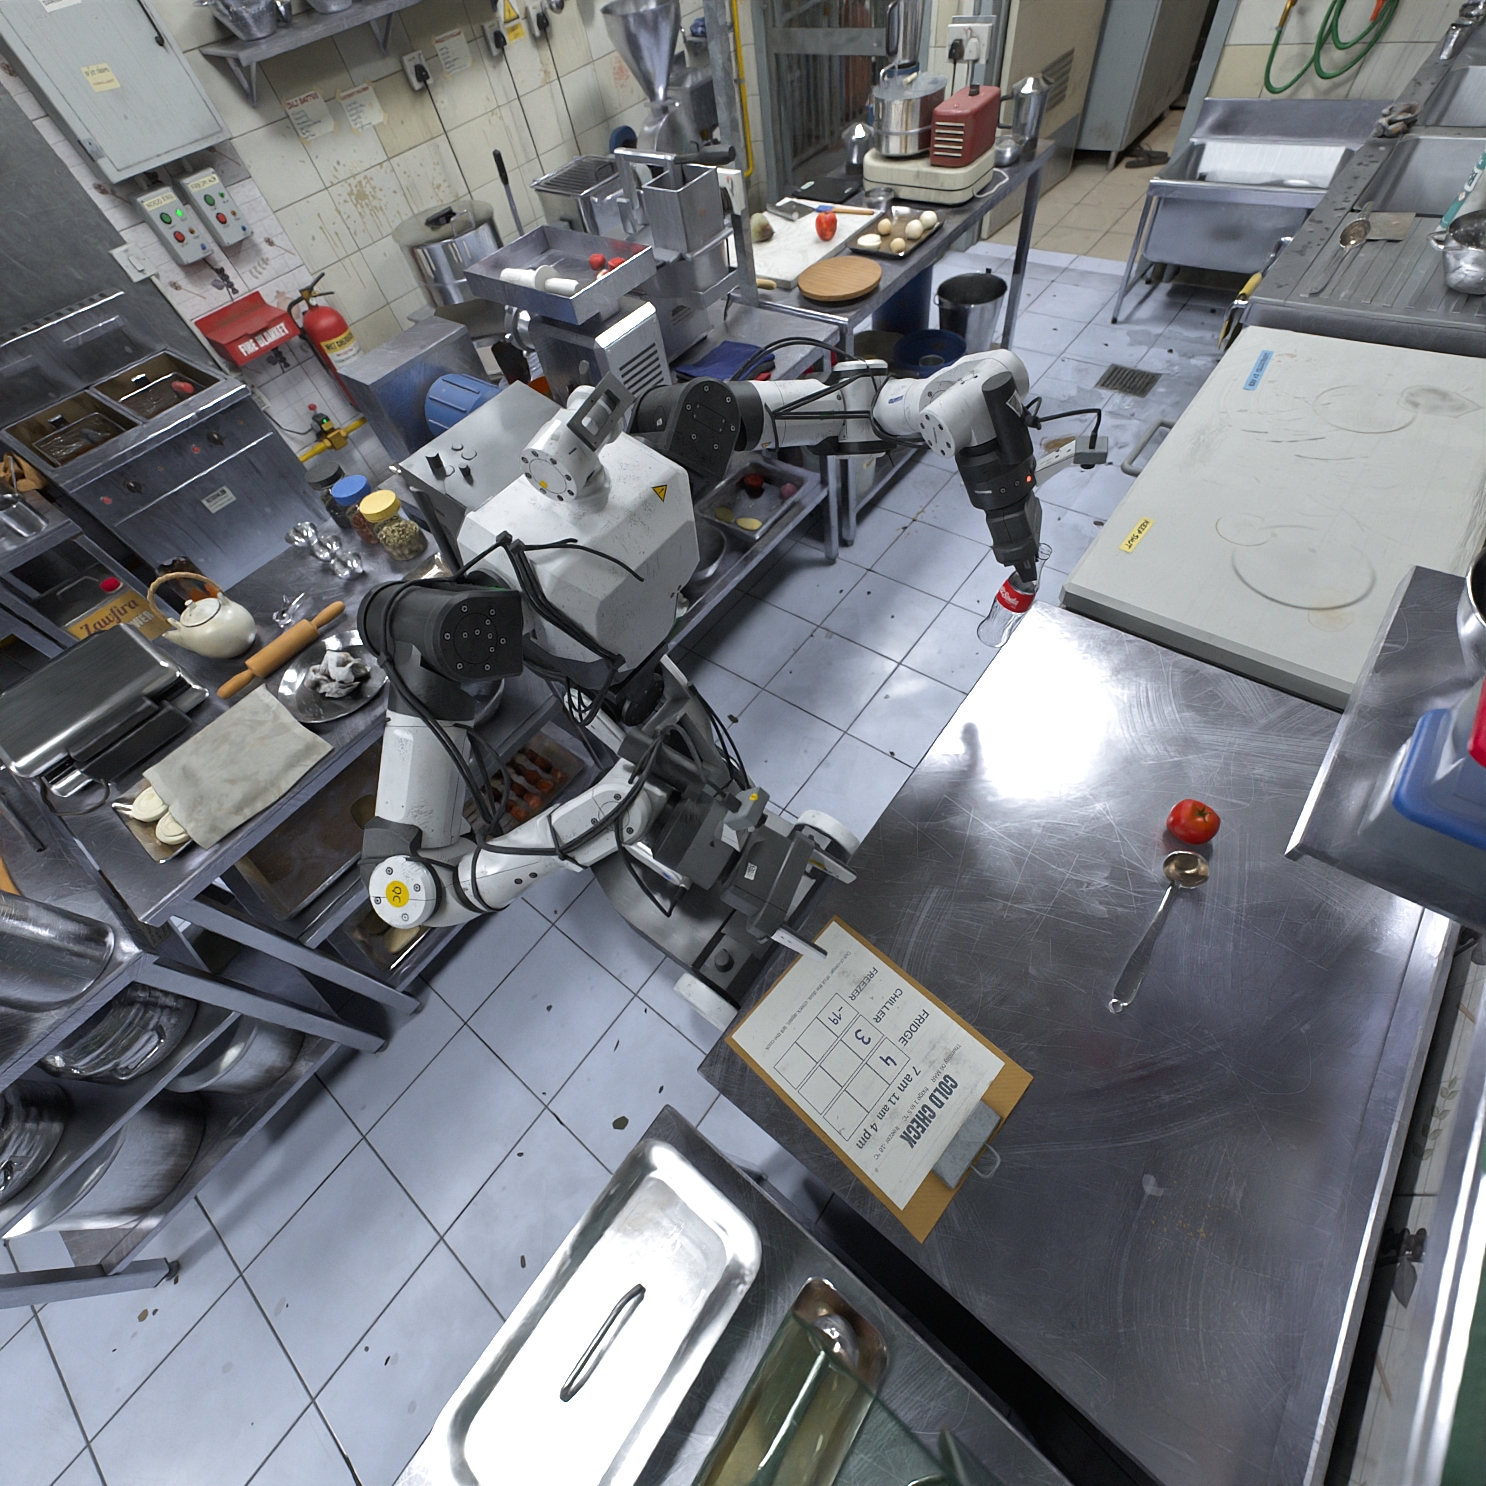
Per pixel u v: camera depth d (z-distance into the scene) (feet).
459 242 8.542
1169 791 3.362
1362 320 5.210
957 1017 2.912
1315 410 4.779
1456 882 1.914
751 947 5.409
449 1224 5.181
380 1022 6.116
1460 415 4.551
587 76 10.747
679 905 5.760
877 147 7.465
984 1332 4.448
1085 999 2.895
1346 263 5.560
